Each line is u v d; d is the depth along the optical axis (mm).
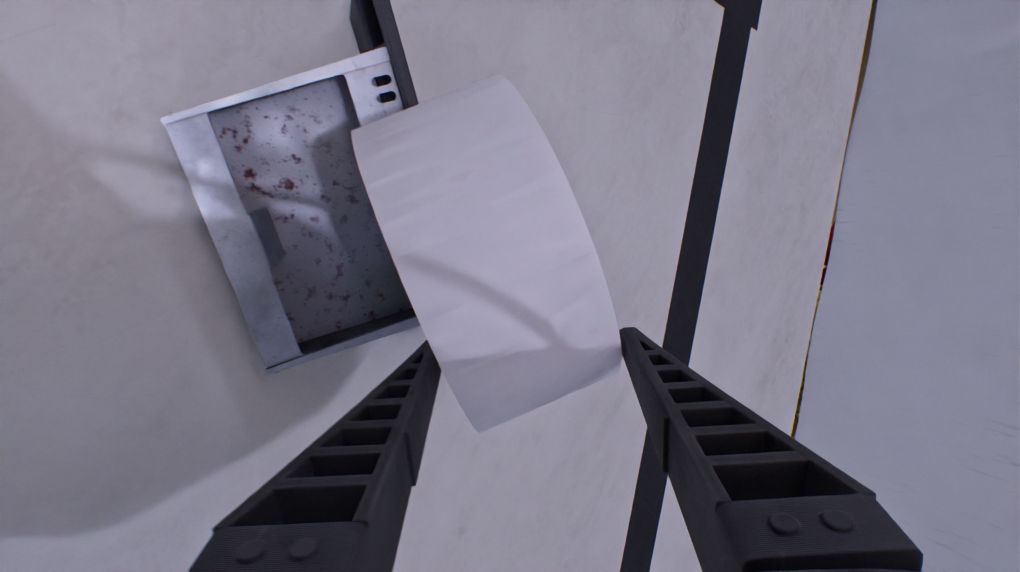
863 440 535
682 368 146
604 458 415
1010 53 484
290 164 255
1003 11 491
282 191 256
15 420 214
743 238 484
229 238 226
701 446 115
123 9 218
